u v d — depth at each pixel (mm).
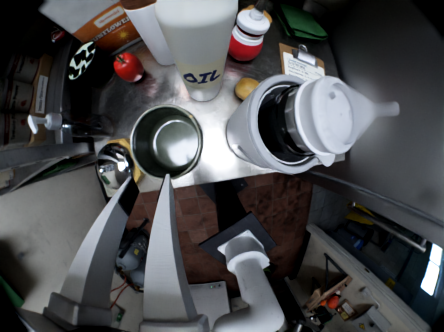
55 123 63
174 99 209
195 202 1198
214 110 229
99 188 848
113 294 555
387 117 155
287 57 211
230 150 255
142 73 165
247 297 201
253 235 381
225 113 234
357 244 1269
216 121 235
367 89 183
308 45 208
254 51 164
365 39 102
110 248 51
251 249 316
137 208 1109
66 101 99
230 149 254
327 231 1755
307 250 1542
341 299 714
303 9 152
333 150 63
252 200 1295
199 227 1277
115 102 182
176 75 196
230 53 181
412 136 97
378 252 1138
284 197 1362
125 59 112
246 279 243
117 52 139
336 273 917
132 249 842
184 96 211
